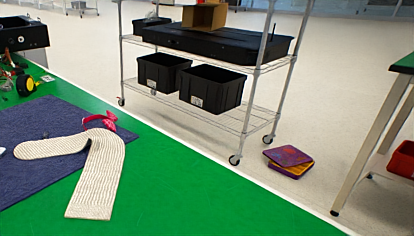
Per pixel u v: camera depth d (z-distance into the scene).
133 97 2.965
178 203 0.495
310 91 2.963
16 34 1.265
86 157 0.618
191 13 2.023
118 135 0.694
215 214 0.470
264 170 1.853
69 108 0.838
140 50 4.640
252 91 1.610
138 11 8.856
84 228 0.453
